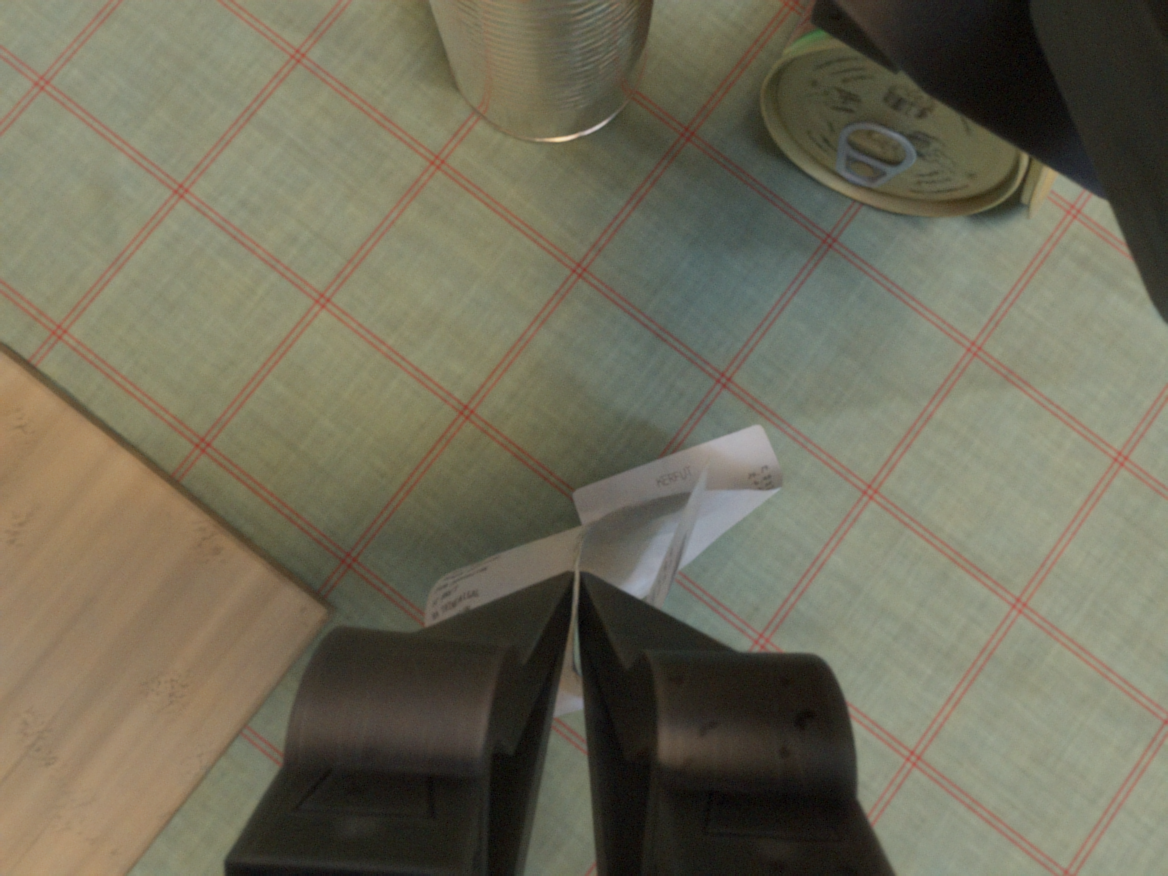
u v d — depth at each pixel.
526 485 0.278
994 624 0.278
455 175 0.288
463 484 0.277
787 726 0.075
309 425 0.278
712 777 0.074
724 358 0.284
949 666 0.276
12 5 0.289
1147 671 0.278
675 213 0.289
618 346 0.284
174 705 0.257
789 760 0.074
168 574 0.261
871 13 0.104
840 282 0.288
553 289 0.285
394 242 0.285
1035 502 0.282
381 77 0.291
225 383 0.279
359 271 0.284
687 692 0.077
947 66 0.103
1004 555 0.280
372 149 0.288
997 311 0.289
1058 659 0.277
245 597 0.261
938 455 0.283
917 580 0.279
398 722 0.074
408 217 0.286
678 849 0.066
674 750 0.074
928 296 0.289
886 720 0.274
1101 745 0.275
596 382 0.282
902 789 0.272
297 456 0.277
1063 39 0.059
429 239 0.285
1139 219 0.061
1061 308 0.289
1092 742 0.275
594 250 0.287
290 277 0.283
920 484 0.282
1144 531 0.283
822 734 0.075
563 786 0.269
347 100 0.290
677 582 0.276
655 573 0.250
